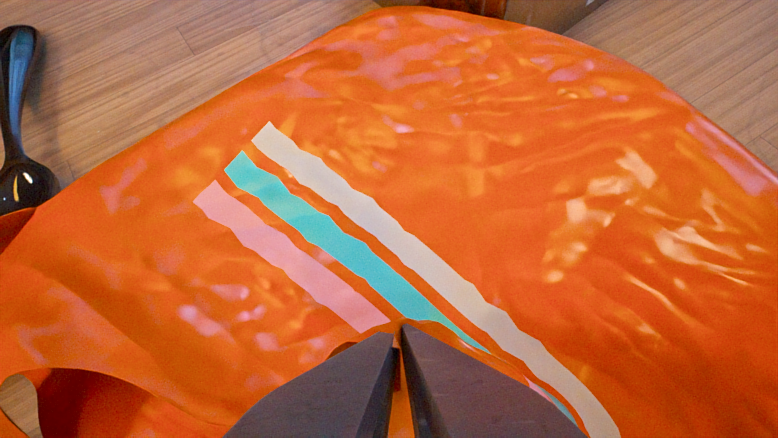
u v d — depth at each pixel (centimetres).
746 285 14.9
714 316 15.4
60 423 16.2
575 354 18.3
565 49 18.8
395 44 19.8
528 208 18.5
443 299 18.4
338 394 8.8
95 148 26.0
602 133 17.6
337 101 18.9
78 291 14.5
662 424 16.0
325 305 16.9
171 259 16.6
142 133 26.2
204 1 31.4
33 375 18.7
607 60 18.3
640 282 17.2
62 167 25.5
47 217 17.1
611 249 17.7
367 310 17.4
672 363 16.2
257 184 18.2
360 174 18.4
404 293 17.9
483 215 18.6
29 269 15.2
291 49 28.5
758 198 15.3
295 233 17.8
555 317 18.6
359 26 20.8
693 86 24.7
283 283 17.0
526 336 18.7
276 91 19.3
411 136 18.7
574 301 18.3
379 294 17.6
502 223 18.6
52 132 26.8
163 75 28.3
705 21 26.9
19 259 15.9
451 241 18.5
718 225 15.7
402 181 18.4
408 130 18.7
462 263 18.6
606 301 17.9
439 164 18.6
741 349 14.6
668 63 25.6
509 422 7.5
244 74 27.8
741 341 14.7
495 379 9.3
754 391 13.9
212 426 16.2
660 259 16.8
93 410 16.2
